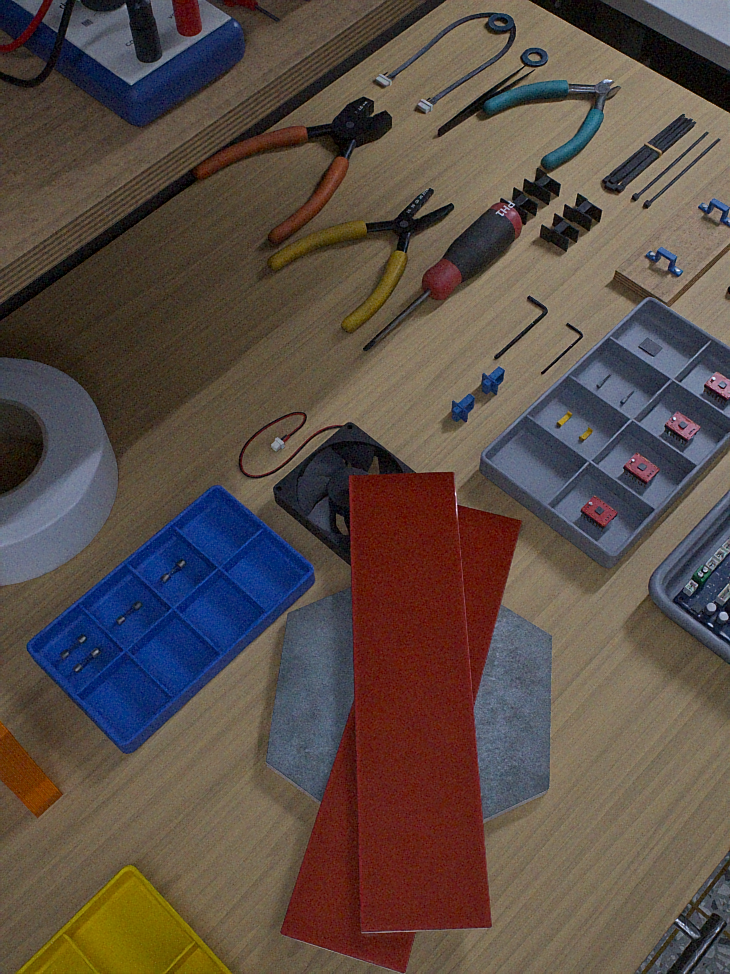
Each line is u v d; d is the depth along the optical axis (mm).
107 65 495
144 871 697
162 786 723
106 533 816
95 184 491
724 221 936
